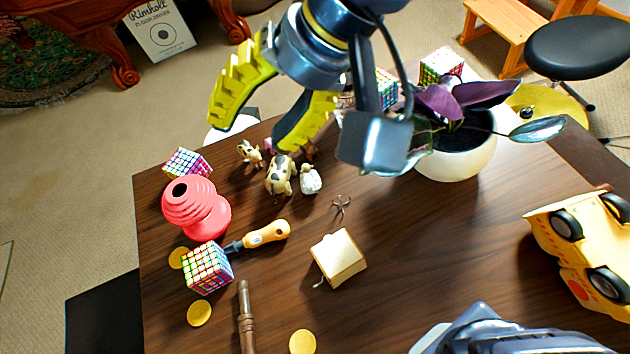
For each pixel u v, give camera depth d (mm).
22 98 2591
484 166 651
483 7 1869
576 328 564
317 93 249
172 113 2271
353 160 160
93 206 2000
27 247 1938
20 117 2502
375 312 620
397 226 690
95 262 1813
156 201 831
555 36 1436
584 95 1780
